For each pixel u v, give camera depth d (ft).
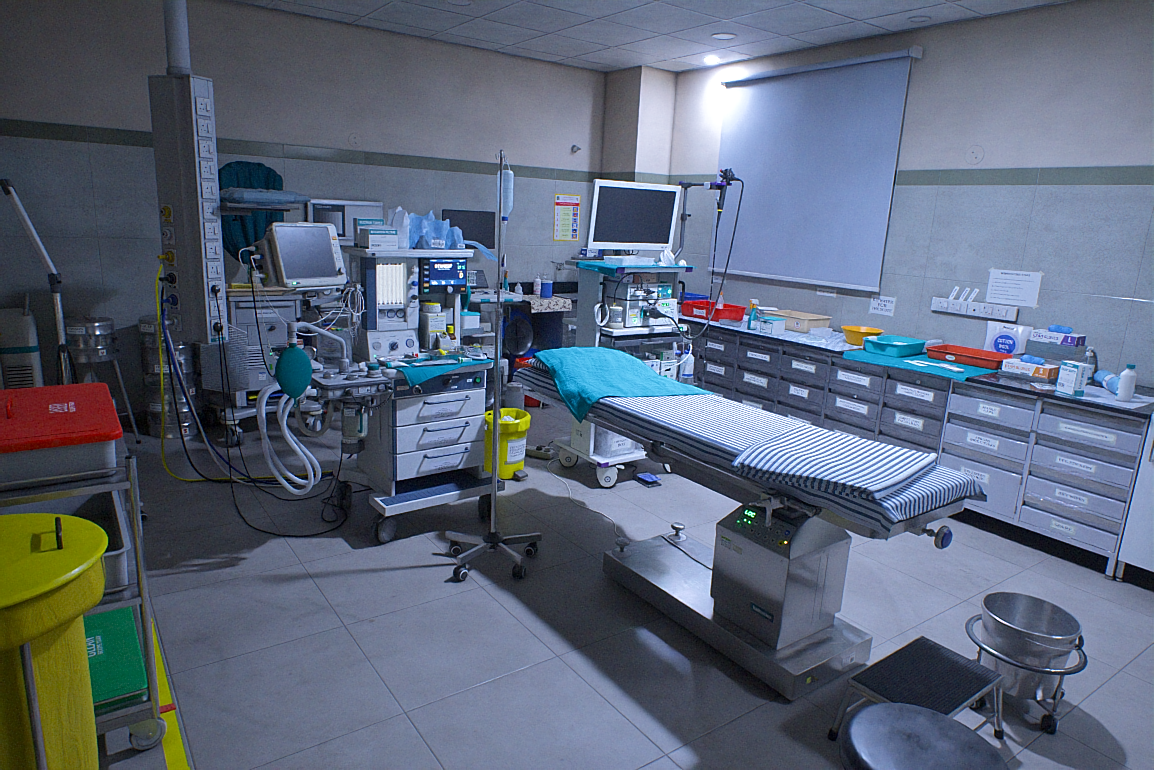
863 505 7.064
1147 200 12.793
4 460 5.961
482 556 11.406
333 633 9.179
